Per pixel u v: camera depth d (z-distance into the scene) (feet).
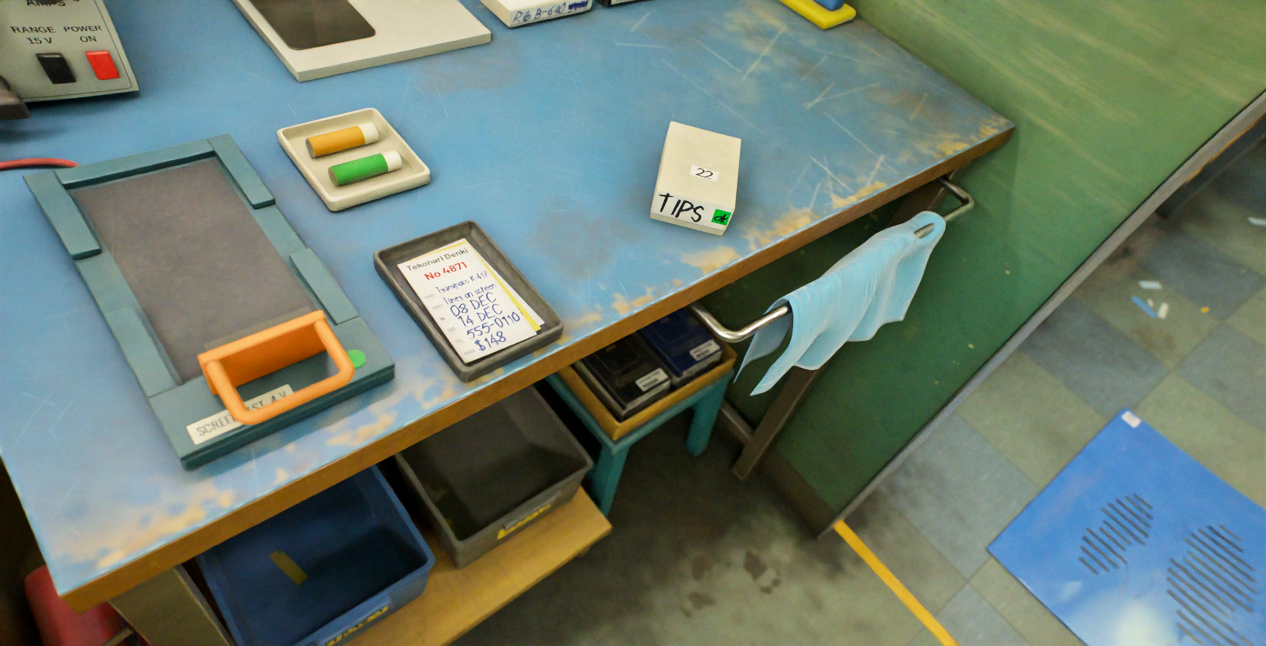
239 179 1.596
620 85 2.219
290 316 1.258
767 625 3.975
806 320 1.984
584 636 3.750
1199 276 6.819
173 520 1.185
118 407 1.284
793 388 3.770
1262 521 5.111
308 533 3.366
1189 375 5.934
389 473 3.635
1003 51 2.508
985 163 2.705
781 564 4.211
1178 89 2.199
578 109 2.100
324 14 2.070
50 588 1.557
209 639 1.583
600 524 3.681
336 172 1.668
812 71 2.496
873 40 2.725
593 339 1.612
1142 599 4.535
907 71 2.626
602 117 2.100
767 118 2.264
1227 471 5.357
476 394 1.451
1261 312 6.629
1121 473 5.132
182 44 1.927
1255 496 5.258
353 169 1.688
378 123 1.859
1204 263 6.964
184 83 1.836
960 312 3.029
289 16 2.031
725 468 4.533
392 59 2.049
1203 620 4.551
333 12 2.085
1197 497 5.132
